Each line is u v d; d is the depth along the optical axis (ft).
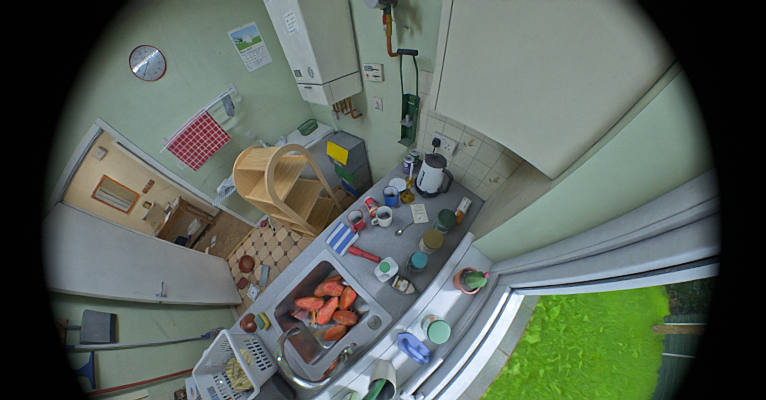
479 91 0.608
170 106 1.450
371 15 1.195
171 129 1.758
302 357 1.762
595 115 0.253
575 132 0.369
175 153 1.824
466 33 0.400
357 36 1.607
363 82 2.447
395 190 2.573
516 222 0.964
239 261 5.487
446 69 0.626
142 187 2.777
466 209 2.410
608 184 0.314
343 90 2.350
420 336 1.298
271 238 5.961
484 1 0.235
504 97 0.536
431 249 1.996
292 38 1.360
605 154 0.274
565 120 0.377
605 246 0.350
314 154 4.678
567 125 0.383
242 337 1.532
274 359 1.709
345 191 6.655
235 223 6.559
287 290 2.199
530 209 0.798
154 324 1.456
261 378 1.223
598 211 0.408
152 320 1.458
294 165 3.276
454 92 0.714
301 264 2.387
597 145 0.303
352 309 2.617
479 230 1.700
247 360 1.481
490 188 2.338
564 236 0.665
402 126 2.659
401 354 1.235
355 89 2.500
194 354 1.986
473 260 1.570
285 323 2.116
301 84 2.337
